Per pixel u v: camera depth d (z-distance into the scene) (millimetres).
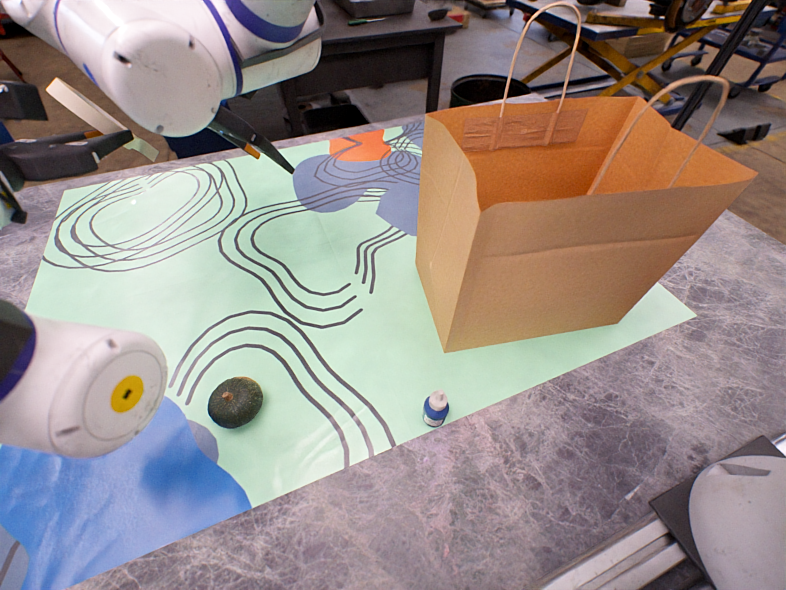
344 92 2344
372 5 1217
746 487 343
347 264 679
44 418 221
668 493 390
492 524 410
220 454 458
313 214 778
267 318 597
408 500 426
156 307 612
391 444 466
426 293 614
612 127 520
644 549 368
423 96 2979
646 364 543
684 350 559
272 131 1148
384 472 445
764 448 421
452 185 429
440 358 549
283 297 626
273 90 1059
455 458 456
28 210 787
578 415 492
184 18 319
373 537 402
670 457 457
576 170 576
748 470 366
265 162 916
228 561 388
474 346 555
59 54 3643
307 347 561
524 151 530
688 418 490
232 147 2350
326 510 419
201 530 406
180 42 302
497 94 1752
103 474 443
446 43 3892
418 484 437
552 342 567
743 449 420
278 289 638
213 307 612
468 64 3472
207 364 541
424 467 449
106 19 287
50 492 430
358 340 569
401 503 424
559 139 525
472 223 347
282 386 518
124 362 262
